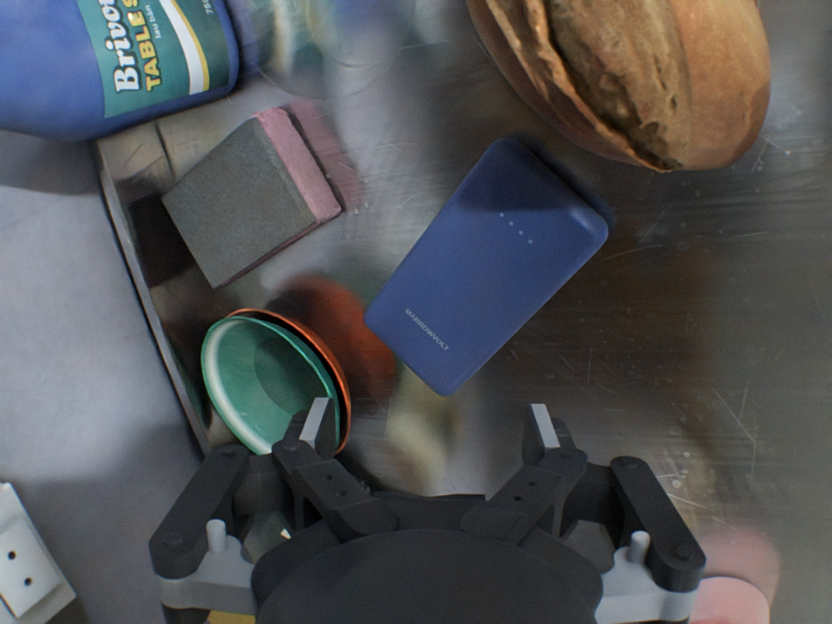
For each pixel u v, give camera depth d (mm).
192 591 151
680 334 308
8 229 358
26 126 271
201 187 378
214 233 388
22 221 366
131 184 402
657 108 206
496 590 107
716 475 328
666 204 286
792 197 256
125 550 420
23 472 360
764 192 261
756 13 196
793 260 266
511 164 297
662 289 303
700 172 272
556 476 181
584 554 395
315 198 357
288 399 443
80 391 400
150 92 311
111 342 422
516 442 383
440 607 100
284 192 349
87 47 275
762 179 260
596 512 199
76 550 387
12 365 359
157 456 450
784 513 316
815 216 254
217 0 345
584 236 294
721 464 324
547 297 319
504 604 104
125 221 399
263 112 349
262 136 344
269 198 356
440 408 401
